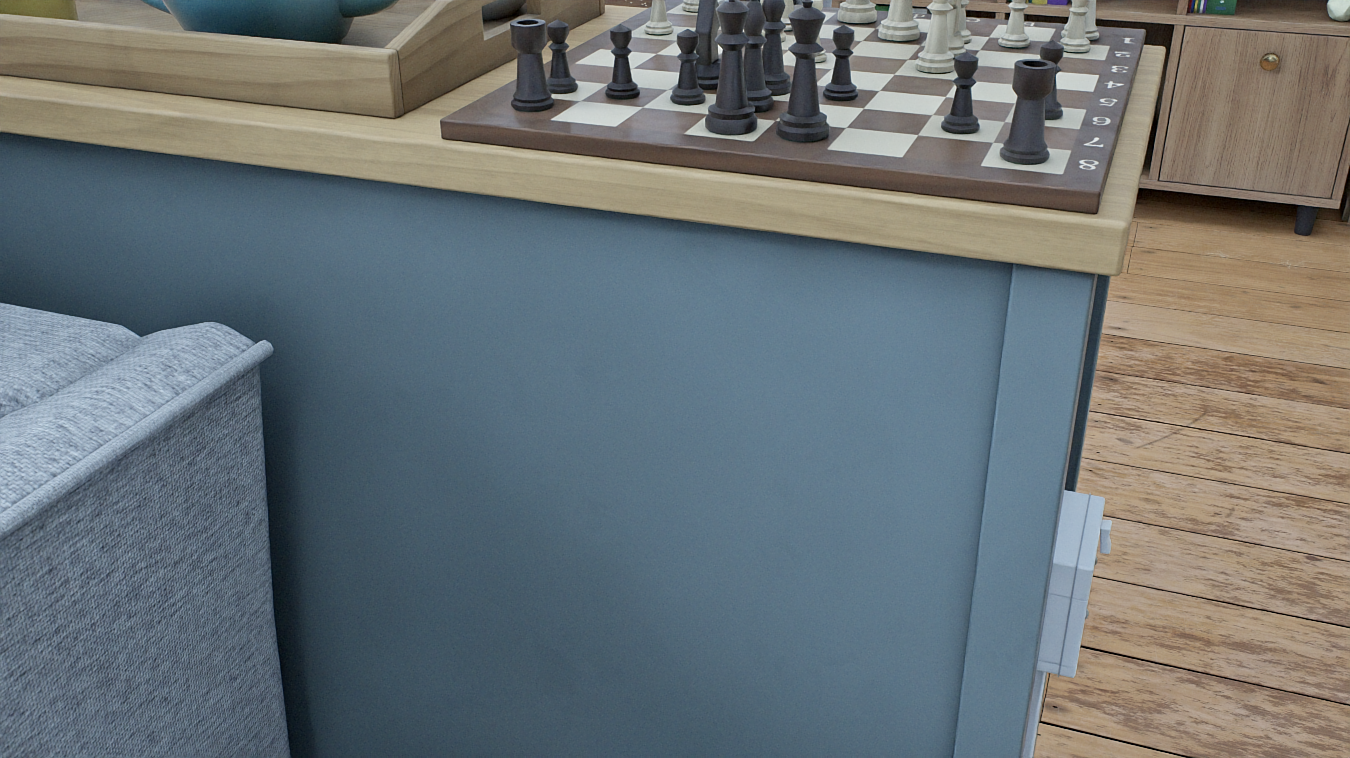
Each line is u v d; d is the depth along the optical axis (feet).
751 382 2.446
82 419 2.307
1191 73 8.360
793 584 2.623
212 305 2.861
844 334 2.330
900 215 2.129
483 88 2.728
